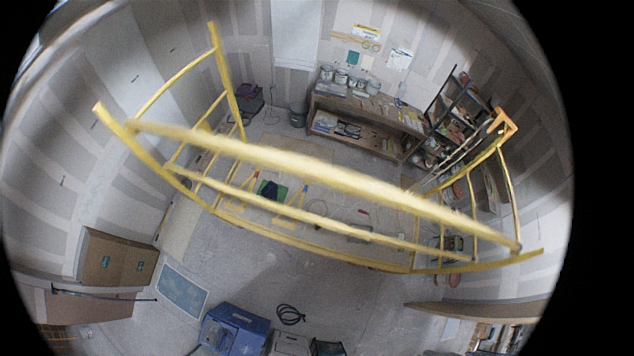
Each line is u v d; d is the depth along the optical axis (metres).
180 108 1.757
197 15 1.166
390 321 1.343
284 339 1.172
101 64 0.522
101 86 0.635
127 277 1.149
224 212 1.280
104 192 0.982
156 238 1.824
